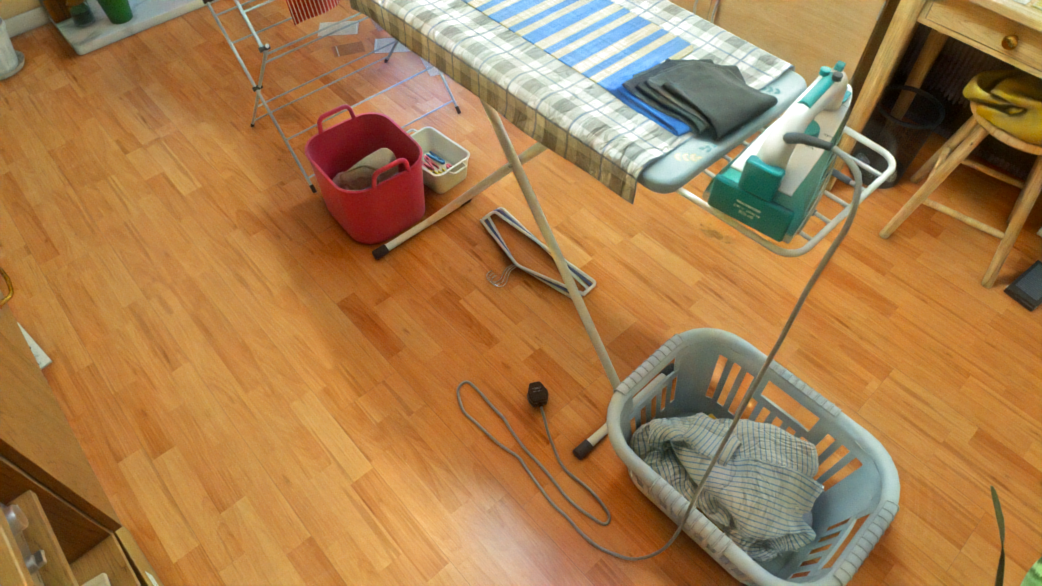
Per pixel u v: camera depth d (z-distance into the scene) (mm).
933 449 1583
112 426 1608
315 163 1851
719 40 1024
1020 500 1505
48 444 1157
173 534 1451
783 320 1814
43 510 1030
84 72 2501
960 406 1654
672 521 1479
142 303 1836
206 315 1813
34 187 2117
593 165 907
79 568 1198
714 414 1610
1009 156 2088
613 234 2003
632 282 1892
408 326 1795
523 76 958
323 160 1992
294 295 1856
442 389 1679
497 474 1544
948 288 1885
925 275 1914
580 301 1516
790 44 1994
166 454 1566
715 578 1404
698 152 872
